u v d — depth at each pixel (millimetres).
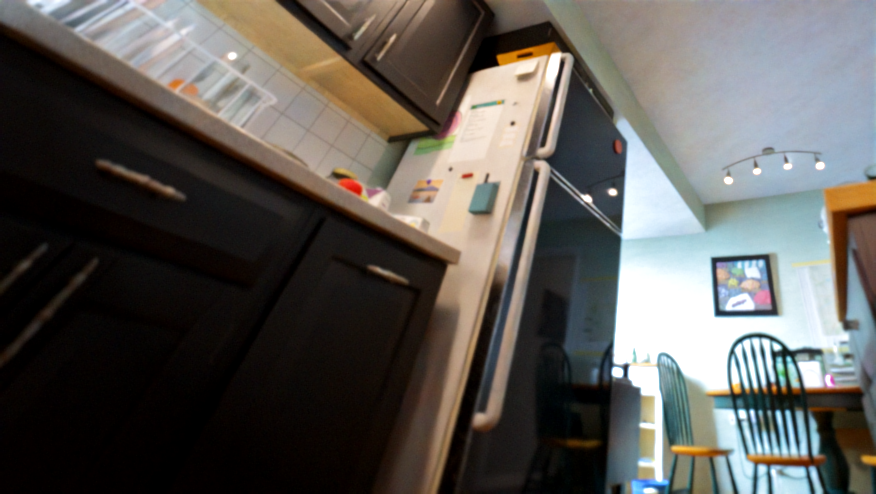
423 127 1547
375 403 780
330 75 1350
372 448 741
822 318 3202
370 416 763
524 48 2017
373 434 751
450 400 853
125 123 560
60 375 440
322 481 652
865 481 2337
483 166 1385
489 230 1174
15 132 458
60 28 508
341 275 794
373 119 1532
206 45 1103
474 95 1724
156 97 588
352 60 1260
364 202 871
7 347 399
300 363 678
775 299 3414
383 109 1477
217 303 597
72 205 488
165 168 585
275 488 592
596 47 2564
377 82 1329
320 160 1331
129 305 509
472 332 960
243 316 636
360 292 818
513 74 1736
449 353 935
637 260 4154
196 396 554
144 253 549
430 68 1558
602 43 2675
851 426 2658
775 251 3736
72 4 645
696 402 3080
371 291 841
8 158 448
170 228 571
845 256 878
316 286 745
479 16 1962
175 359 535
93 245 505
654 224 4022
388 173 1572
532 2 2051
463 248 1156
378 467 755
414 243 963
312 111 1351
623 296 3922
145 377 507
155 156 578
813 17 2444
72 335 459
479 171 1374
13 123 458
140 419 487
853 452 2453
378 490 764
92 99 540
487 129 1526
